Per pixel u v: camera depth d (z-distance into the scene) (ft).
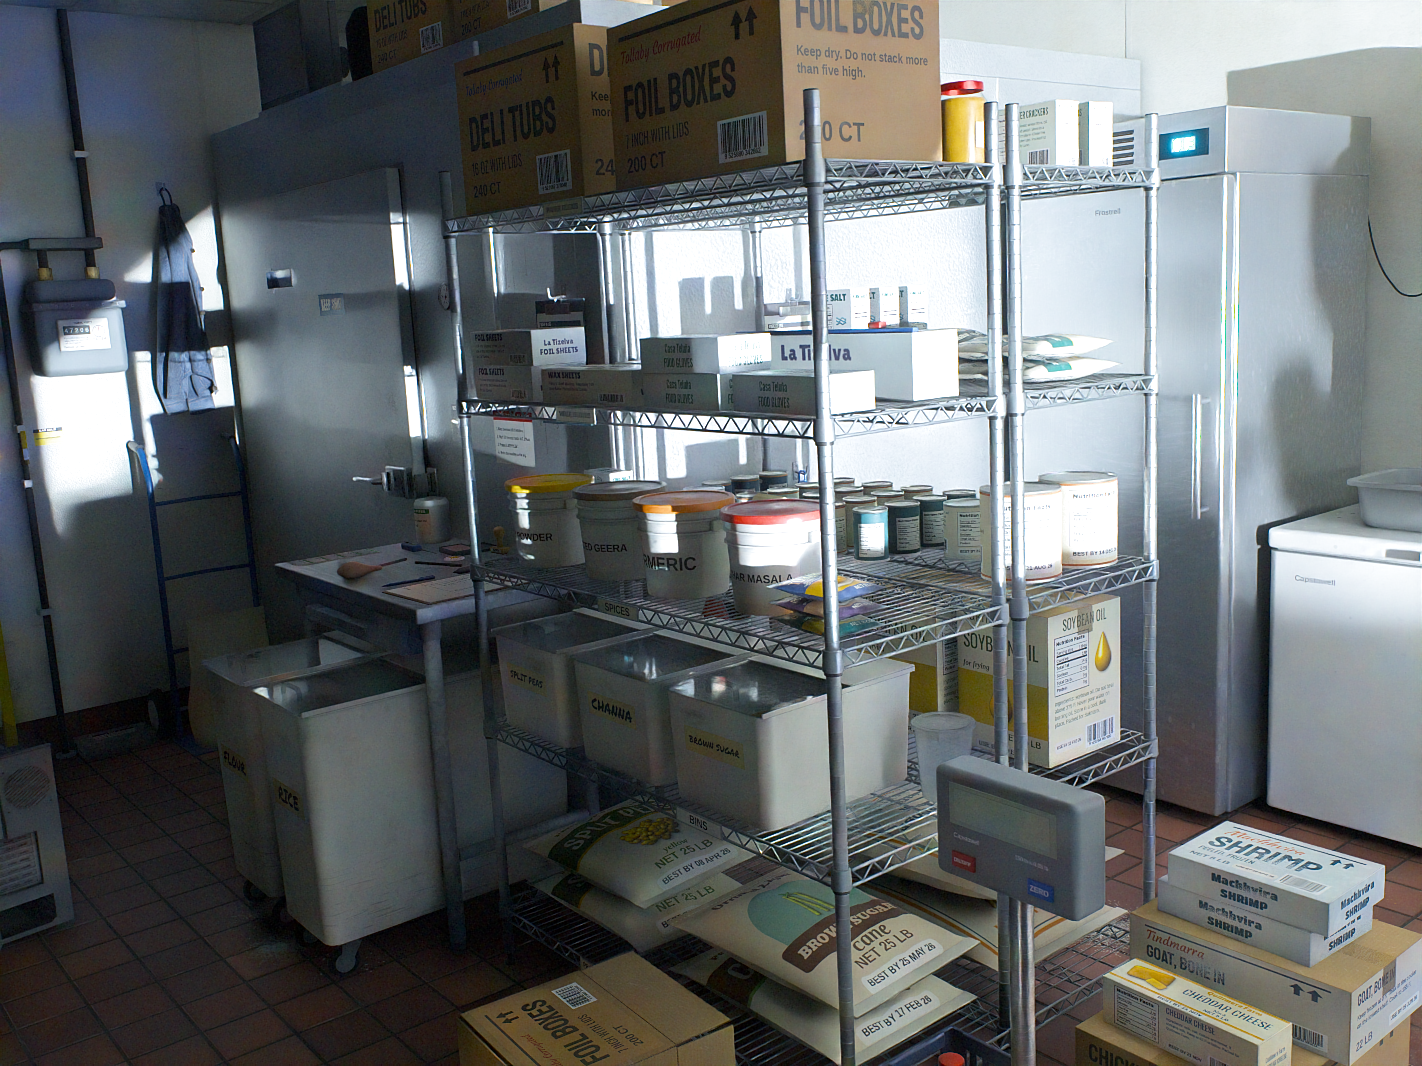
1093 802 5.629
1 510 16.001
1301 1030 7.202
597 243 10.777
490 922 11.476
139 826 14.118
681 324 11.386
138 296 16.729
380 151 13.463
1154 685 9.120
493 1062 7.922
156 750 16.616
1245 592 12.434
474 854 10.913
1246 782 12.796
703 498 8.689
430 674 10.507
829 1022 8.154
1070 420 13.148
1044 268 13.122
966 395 7.920
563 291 11.232
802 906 8.684
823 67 7.107
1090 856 5.639
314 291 14.837
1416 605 11.360
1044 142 8.367
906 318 9.969
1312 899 7.163
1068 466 13.247
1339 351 13.091
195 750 16.465
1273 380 12.368
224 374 17.491
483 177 9.468
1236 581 12.314
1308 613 12.121
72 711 16.731
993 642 8.072
